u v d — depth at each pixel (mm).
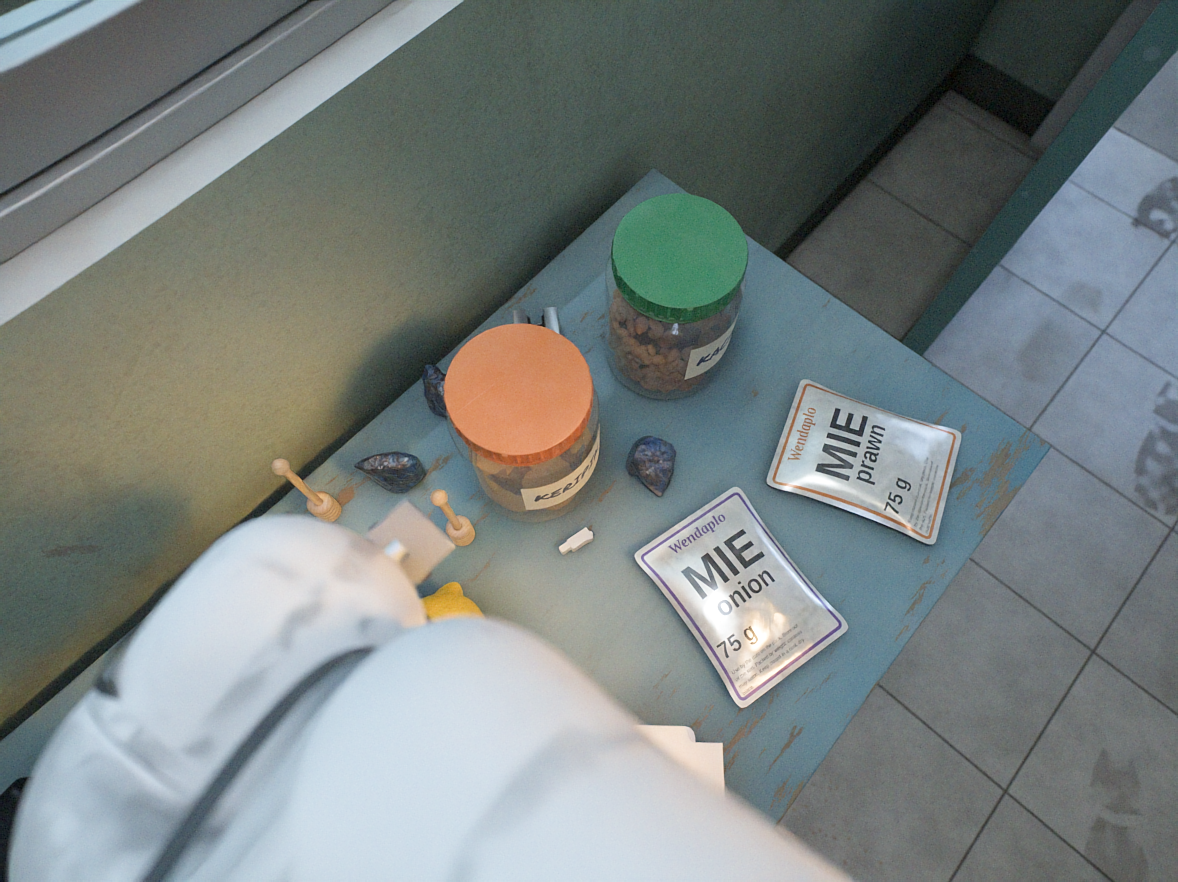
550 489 577
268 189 466
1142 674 1333
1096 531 1426
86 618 598
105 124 409
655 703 603
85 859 186
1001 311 1598
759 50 874
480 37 521
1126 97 791
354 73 465
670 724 597
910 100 1592
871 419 674
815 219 1616
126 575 600
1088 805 1254
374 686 177
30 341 413
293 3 445
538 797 144
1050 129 1712
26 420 442
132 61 400
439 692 169
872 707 1299
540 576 638
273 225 486
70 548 535
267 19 439
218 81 432
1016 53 1664
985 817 1243
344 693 182
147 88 413
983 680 1321
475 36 517
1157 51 749
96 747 212
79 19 379
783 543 654
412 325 677
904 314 1590
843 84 1186
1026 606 1371
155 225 424
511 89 580
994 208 1696
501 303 776
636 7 638
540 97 613
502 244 707
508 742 156
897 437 668
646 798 144
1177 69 1852
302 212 498
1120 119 1797
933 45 1453
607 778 148
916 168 1732
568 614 626
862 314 1588
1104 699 1316
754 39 846
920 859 1218
